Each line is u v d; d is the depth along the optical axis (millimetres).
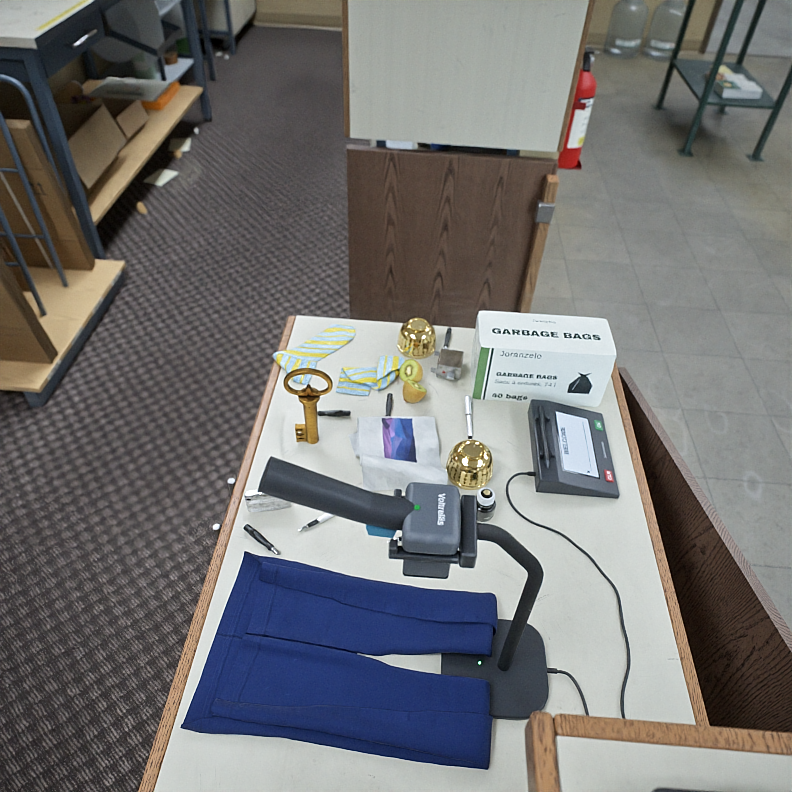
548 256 2915
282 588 872
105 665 1538
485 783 720
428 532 565
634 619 867
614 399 1170
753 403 2281
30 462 1961
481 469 986
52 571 1707
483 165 1962
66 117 2856
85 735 1428
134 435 2055
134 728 1442
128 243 2847
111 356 2316
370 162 1979
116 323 2450
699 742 489
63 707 1467
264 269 2747
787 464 2083
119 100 3192
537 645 823
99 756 1399
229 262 2774
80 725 1442
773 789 467
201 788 705
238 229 2969
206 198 3162
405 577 897
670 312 2649
